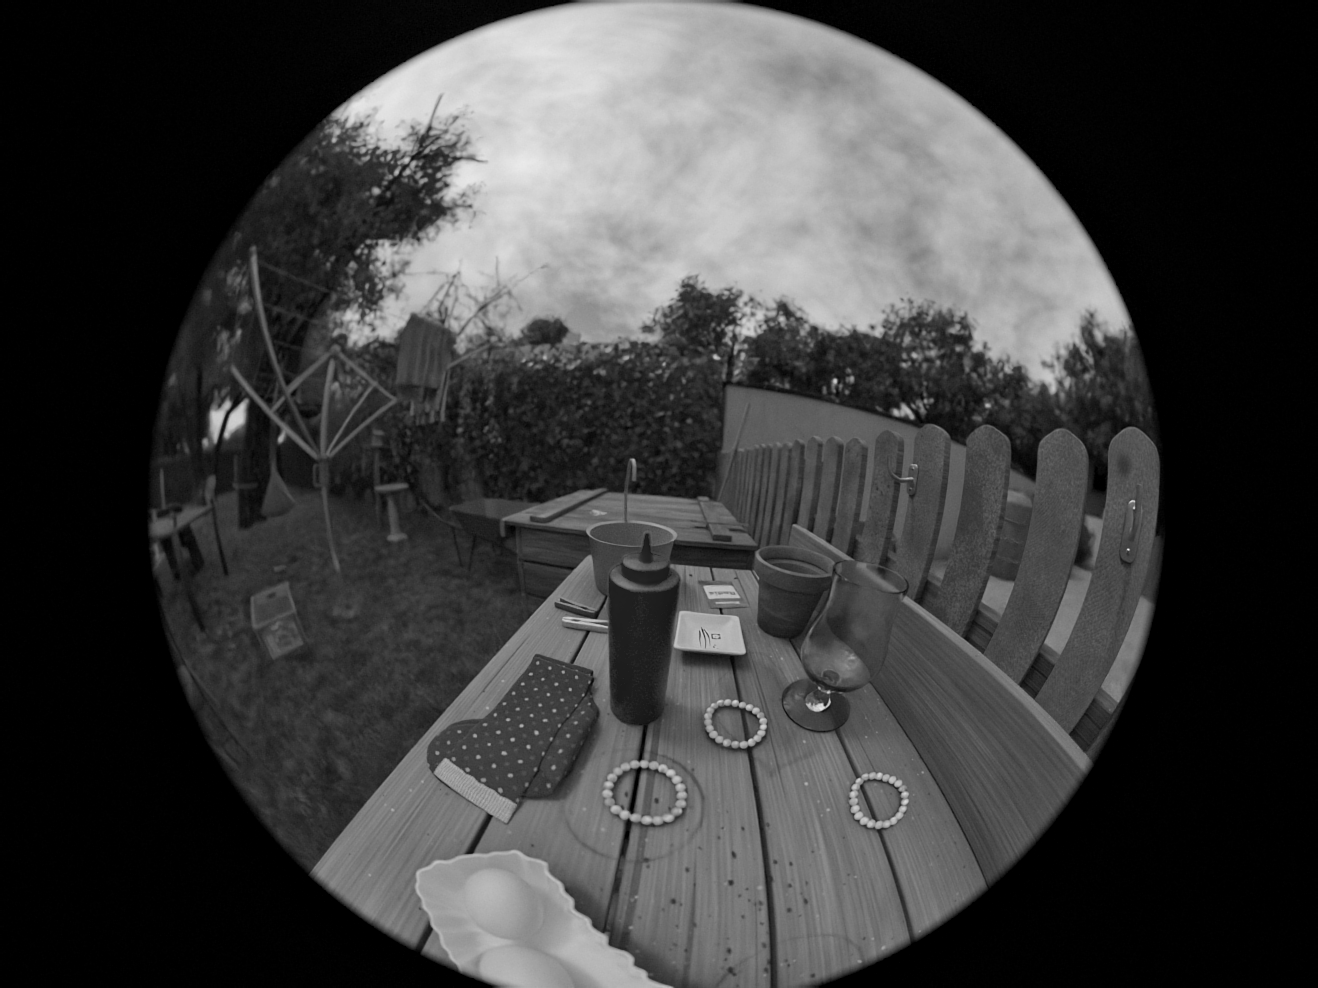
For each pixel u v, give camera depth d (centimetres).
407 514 327.6
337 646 66.0
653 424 269.8
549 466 293.4
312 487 385.3
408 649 93.8
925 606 26.3
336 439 95.1
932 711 11.5
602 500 132.8
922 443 28.6
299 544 128.3
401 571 165.1
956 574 20.3
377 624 99.0
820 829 7.4
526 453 294.7
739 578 56.7
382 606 116.5
